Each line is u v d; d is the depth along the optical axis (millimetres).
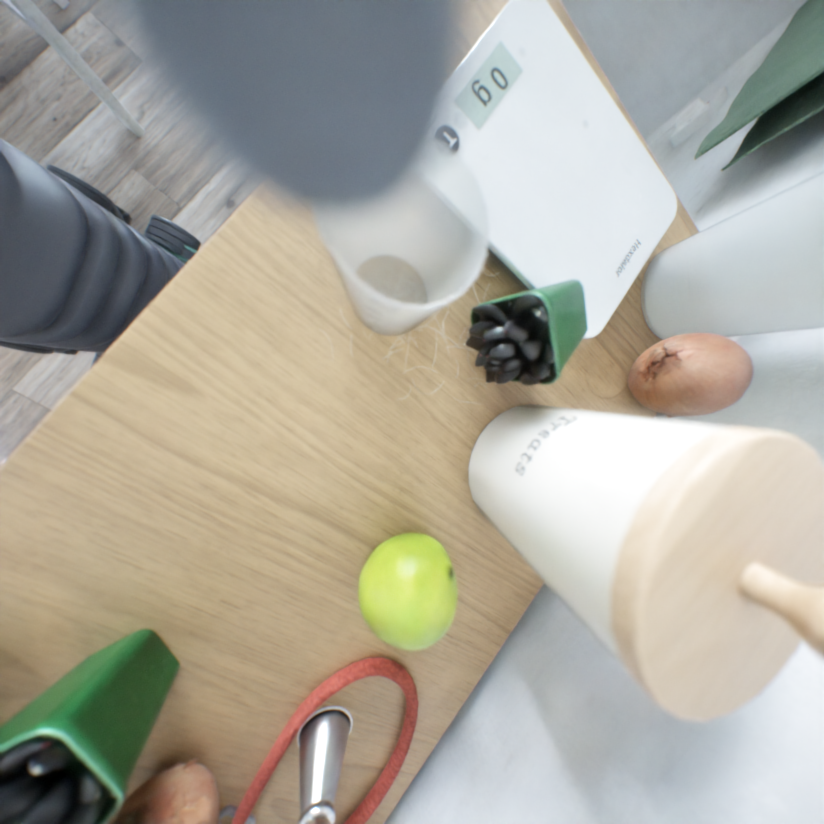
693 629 87
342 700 200
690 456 87
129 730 129
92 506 149
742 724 136
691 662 88
